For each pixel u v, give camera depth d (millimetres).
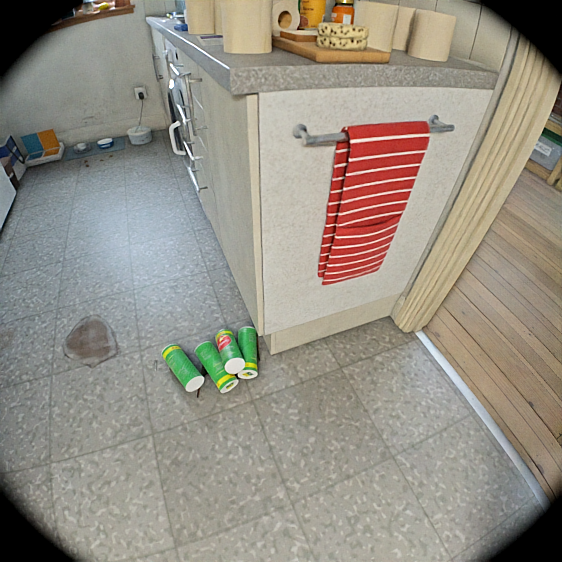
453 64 583
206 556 692
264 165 557
